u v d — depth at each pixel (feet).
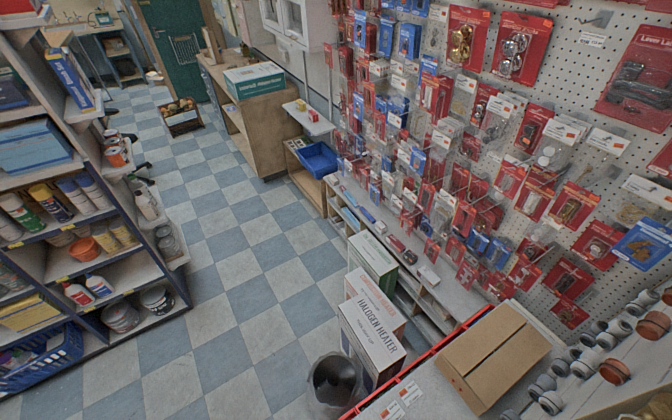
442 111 4.232
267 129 8.895
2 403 5.536
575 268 3.516
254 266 7.650
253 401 5.485
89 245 5.170
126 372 5.883
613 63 2.530
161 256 6.023
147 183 10.063
